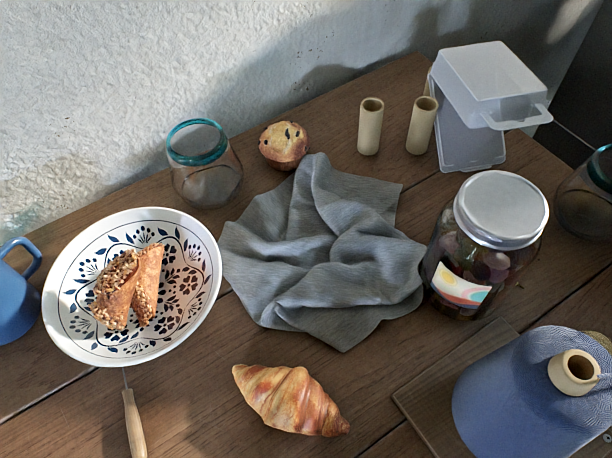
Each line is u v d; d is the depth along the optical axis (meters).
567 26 1.101
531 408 0.326
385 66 0.784
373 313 0.527
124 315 0.493
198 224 0.552
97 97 0.559
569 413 0.318
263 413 0.458
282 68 0.692
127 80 0.566
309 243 0.565
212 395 0.490
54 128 0.556
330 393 0.488
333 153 0.677
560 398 0.325
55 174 0.602
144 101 0.600
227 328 0.532
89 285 0.544
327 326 0.517
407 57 0.795
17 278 0.512
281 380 0.464
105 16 0.499
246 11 0.590
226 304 0.548
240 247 0.584
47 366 0.513
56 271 0.526
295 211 0.607
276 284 0.544
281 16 0.626
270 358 0.511
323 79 0.759
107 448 0.465
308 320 0.525
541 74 1.206
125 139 0.624
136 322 0.528
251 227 0.606
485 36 0.936
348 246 0.561
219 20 0.578
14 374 0.509
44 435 0.473
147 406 0.486
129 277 0.471
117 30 0.516
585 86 0.868
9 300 0.494
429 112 0.603
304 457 0.455
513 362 0.343
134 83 0.574
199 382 0.498
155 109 0.618
